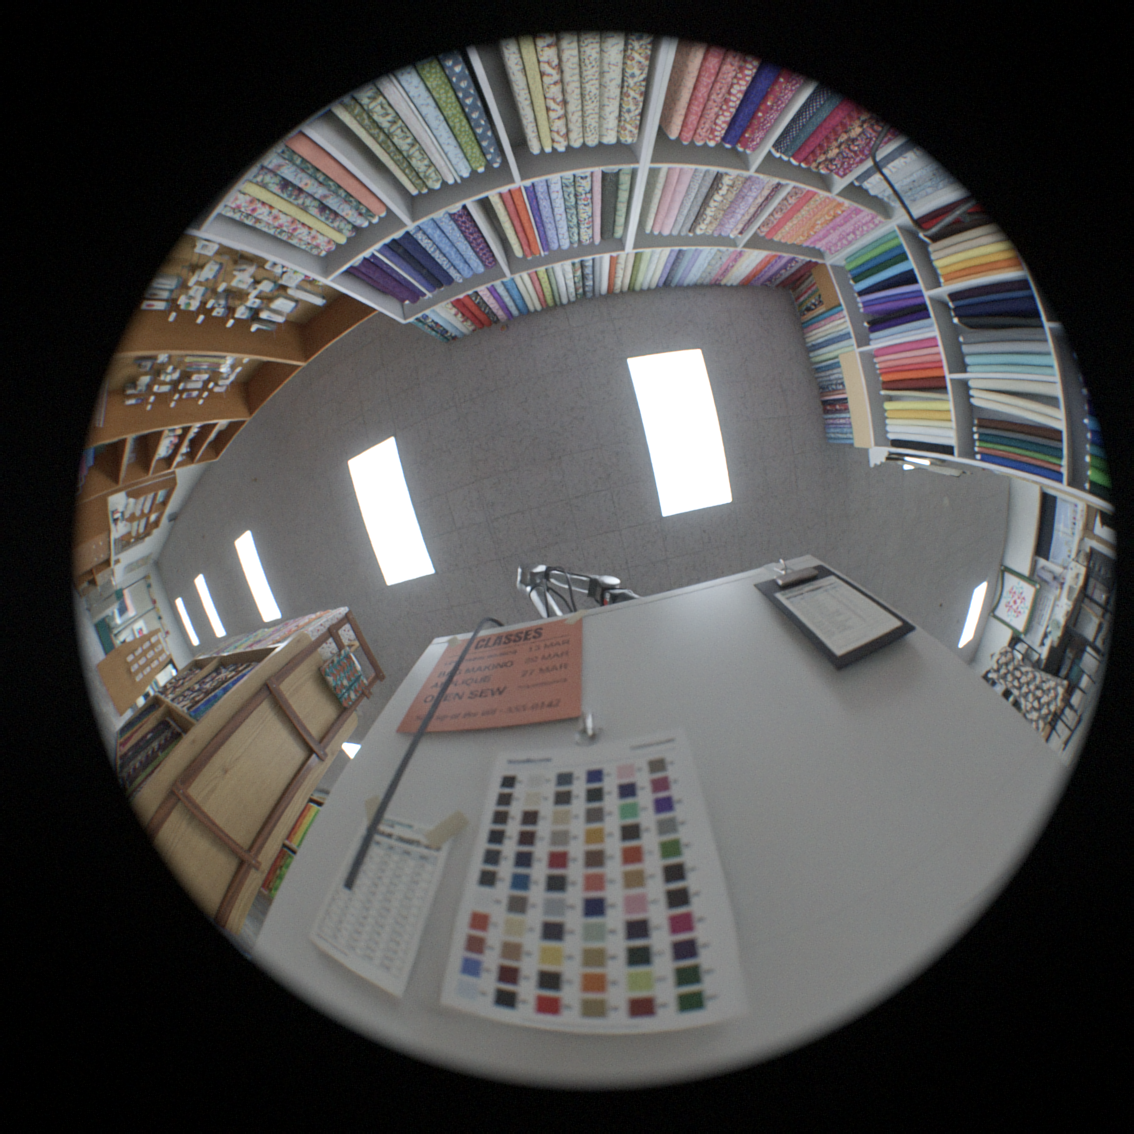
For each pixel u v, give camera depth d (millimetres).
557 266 1270
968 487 2087
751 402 2035
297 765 818
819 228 759
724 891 94
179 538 2324
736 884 103
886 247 604
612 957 71
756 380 1979
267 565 2472
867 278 894
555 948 78
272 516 2285
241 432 1940
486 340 1903
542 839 150
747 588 409
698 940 71
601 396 2056
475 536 2379
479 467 2212
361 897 95
